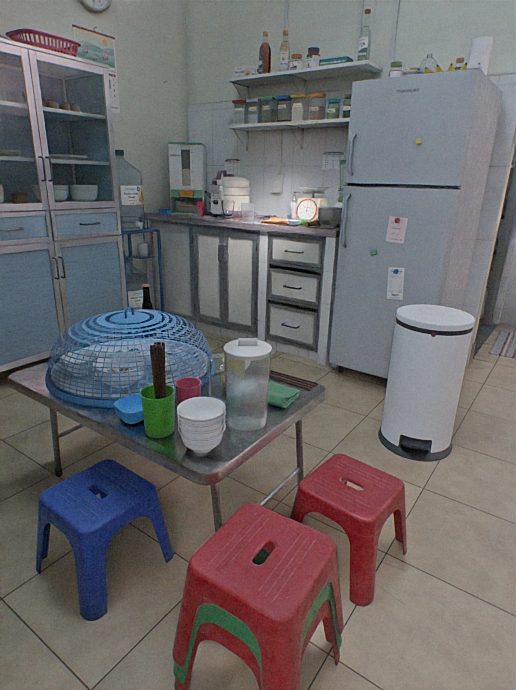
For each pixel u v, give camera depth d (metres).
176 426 1.235
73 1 2.710
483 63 2.257
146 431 1.183
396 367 1.908
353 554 1.232
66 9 2.687
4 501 1.613
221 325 3.292
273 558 0.944
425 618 1.217
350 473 1.392
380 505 1.257
